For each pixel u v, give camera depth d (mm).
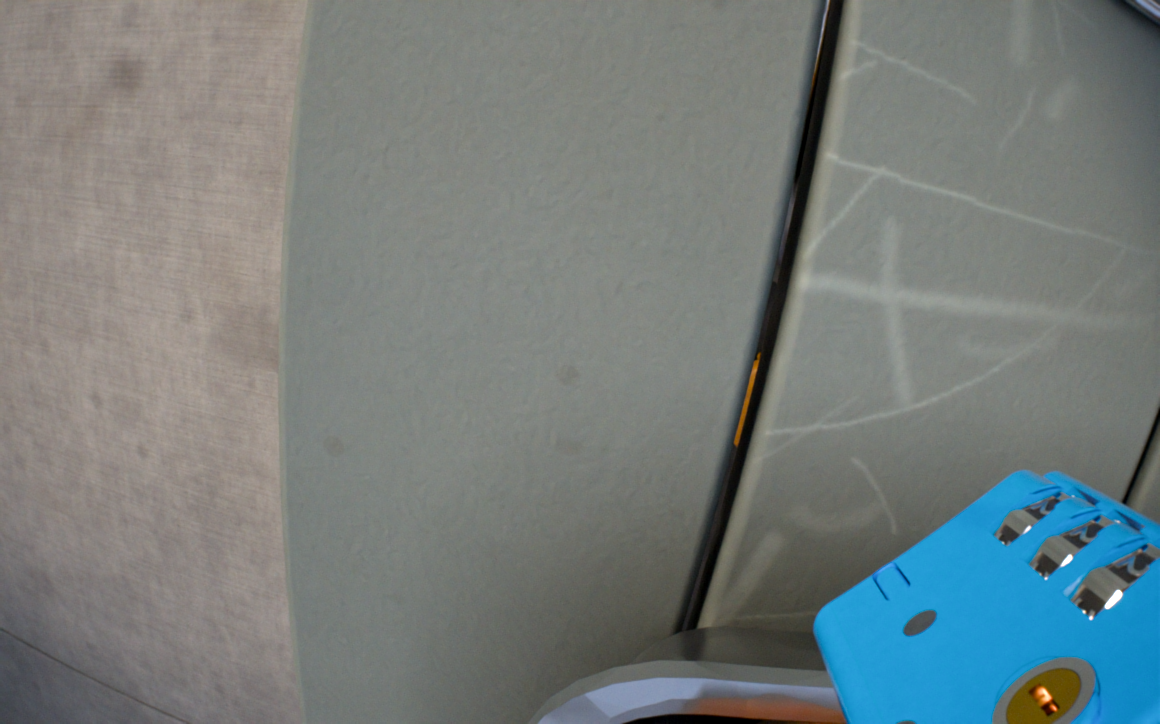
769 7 114
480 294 134
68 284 832
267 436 866
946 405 132
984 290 125
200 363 845
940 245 123
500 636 157
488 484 145
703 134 122
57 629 1057
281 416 146
